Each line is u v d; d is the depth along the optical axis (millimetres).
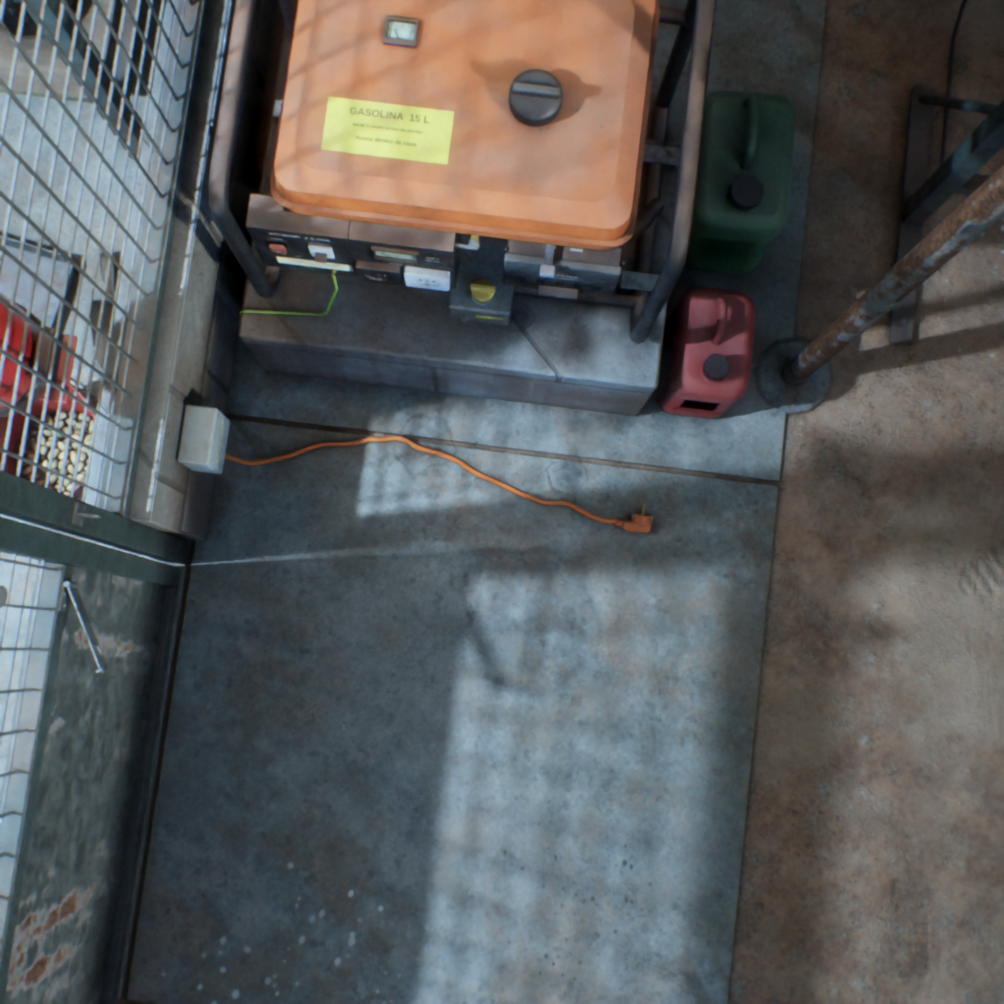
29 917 1707
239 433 2314
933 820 2253
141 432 1900
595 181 1645
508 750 2254
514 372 2080
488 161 1647
